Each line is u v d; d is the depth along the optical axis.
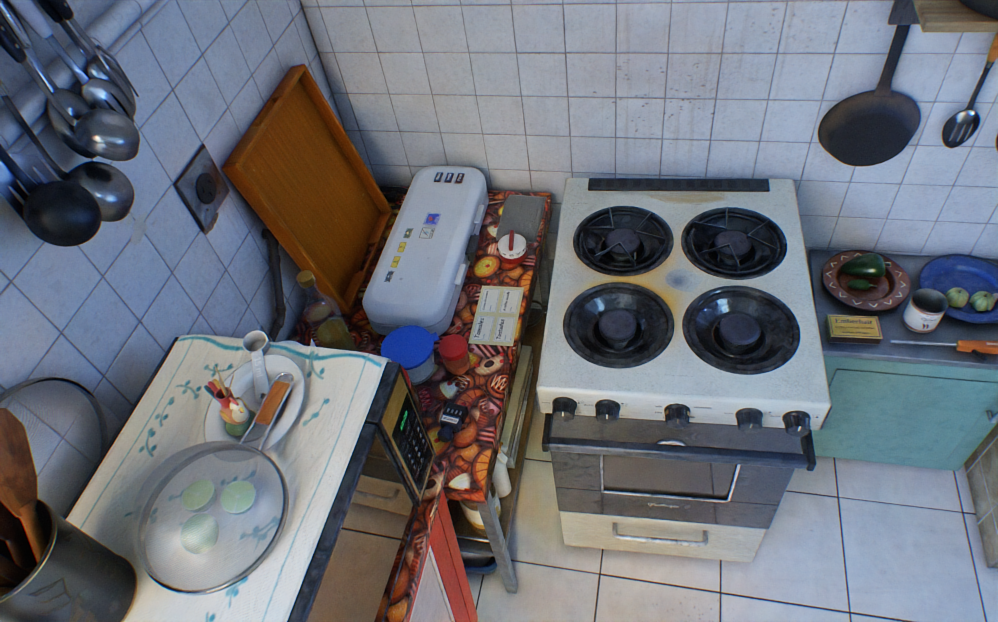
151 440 0.970
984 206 1.636
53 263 0.982
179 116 1.210
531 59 1.564
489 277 1.661
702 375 1.264
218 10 1.290
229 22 1.326
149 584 0.838
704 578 1.865
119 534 0.884
